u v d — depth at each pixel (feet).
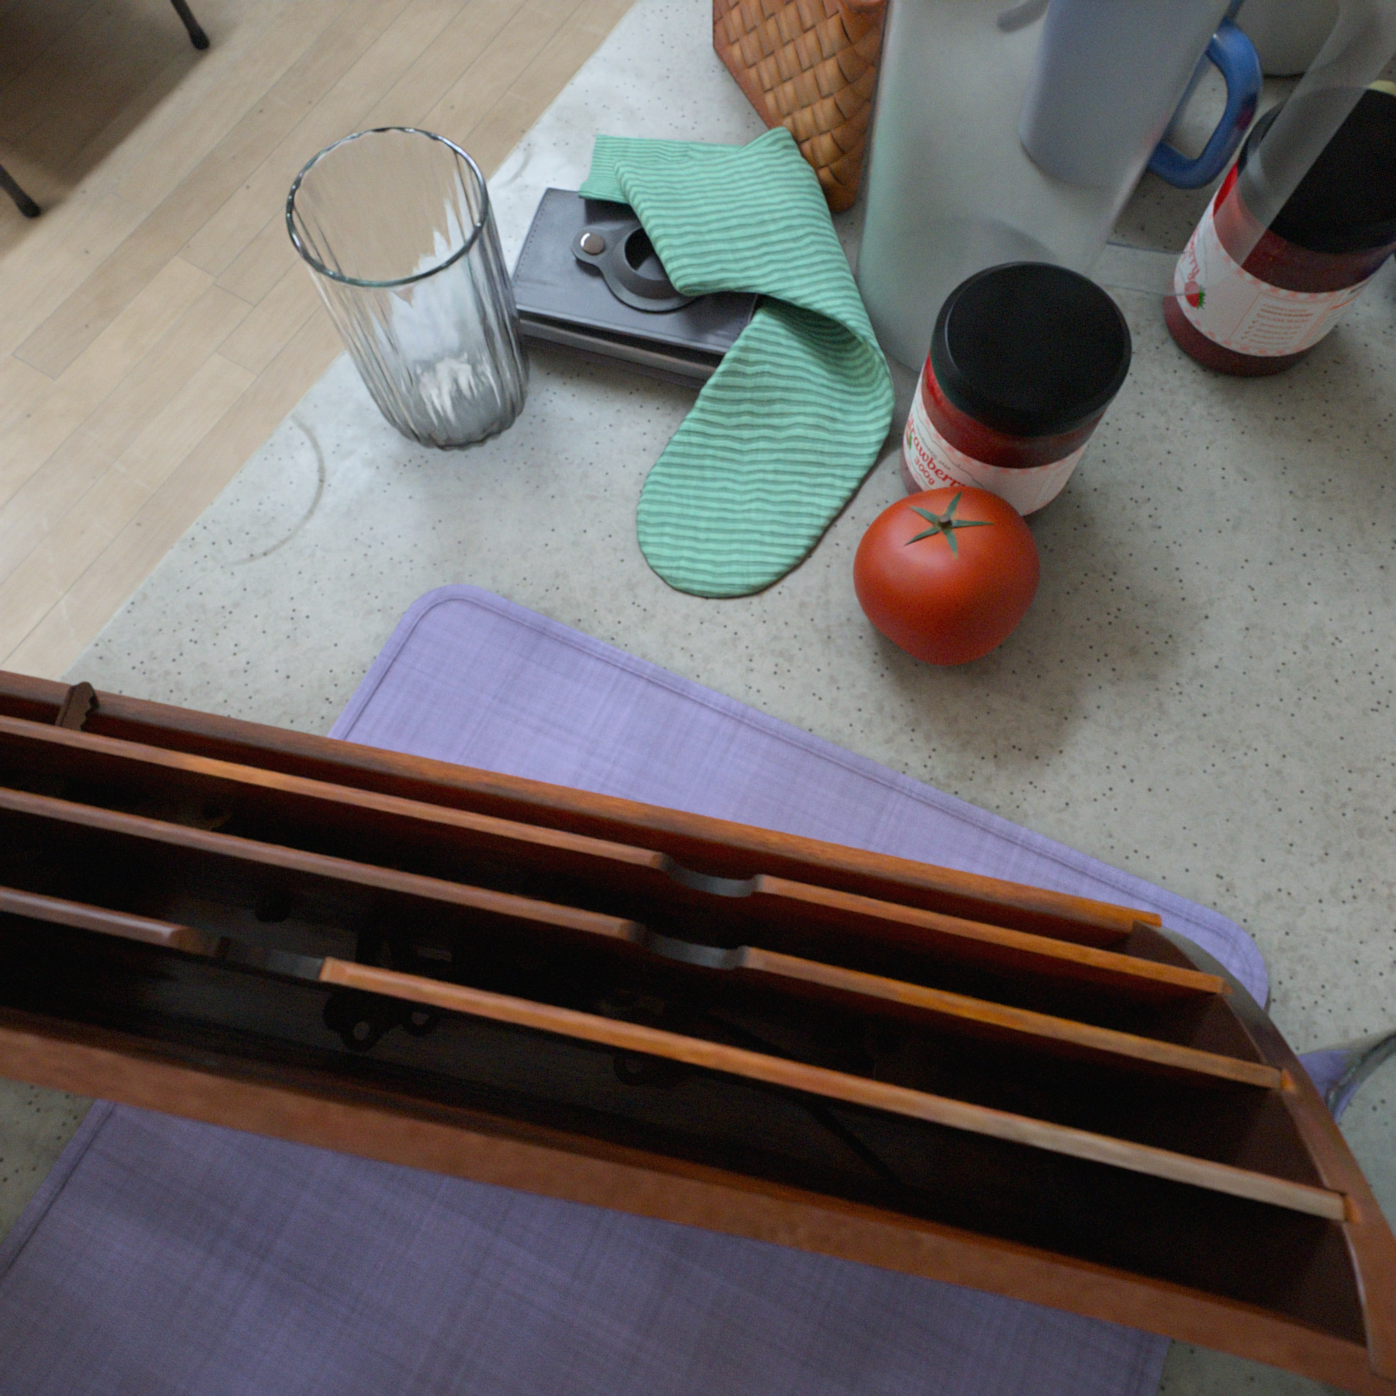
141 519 4.585
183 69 5.401
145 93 5.351
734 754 1.288
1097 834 1.265
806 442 1.414
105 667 1.346
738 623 1.359
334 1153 1.147
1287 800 1.277
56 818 0.752
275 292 4.966
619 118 1.631
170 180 5.180
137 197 5.147
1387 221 1.226
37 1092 1.183
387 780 1.064
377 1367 1.083
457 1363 1.083
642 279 1.414
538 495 1.422
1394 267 1.526
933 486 1.332
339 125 5.288
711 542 1.383
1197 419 1.450
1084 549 1.388
